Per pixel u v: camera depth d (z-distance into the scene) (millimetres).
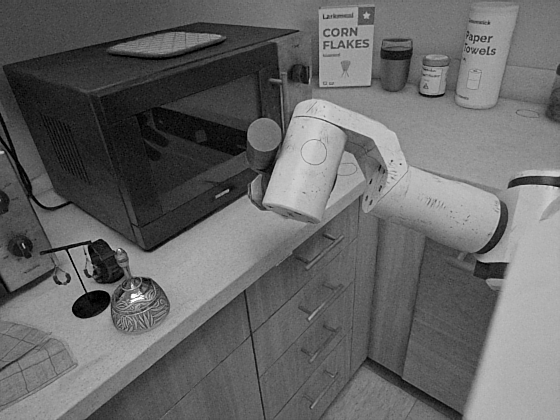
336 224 937
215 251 730
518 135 1057
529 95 1247
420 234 1064
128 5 996
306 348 1034
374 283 1266
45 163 878
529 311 89
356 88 1469
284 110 825
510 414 70
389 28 1461
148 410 644
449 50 1363
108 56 777
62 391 512
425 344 1219
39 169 961
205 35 833
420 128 1133
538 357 76
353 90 1452
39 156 952
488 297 997
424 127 1137
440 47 1378
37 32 867
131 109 610
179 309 617
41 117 758
